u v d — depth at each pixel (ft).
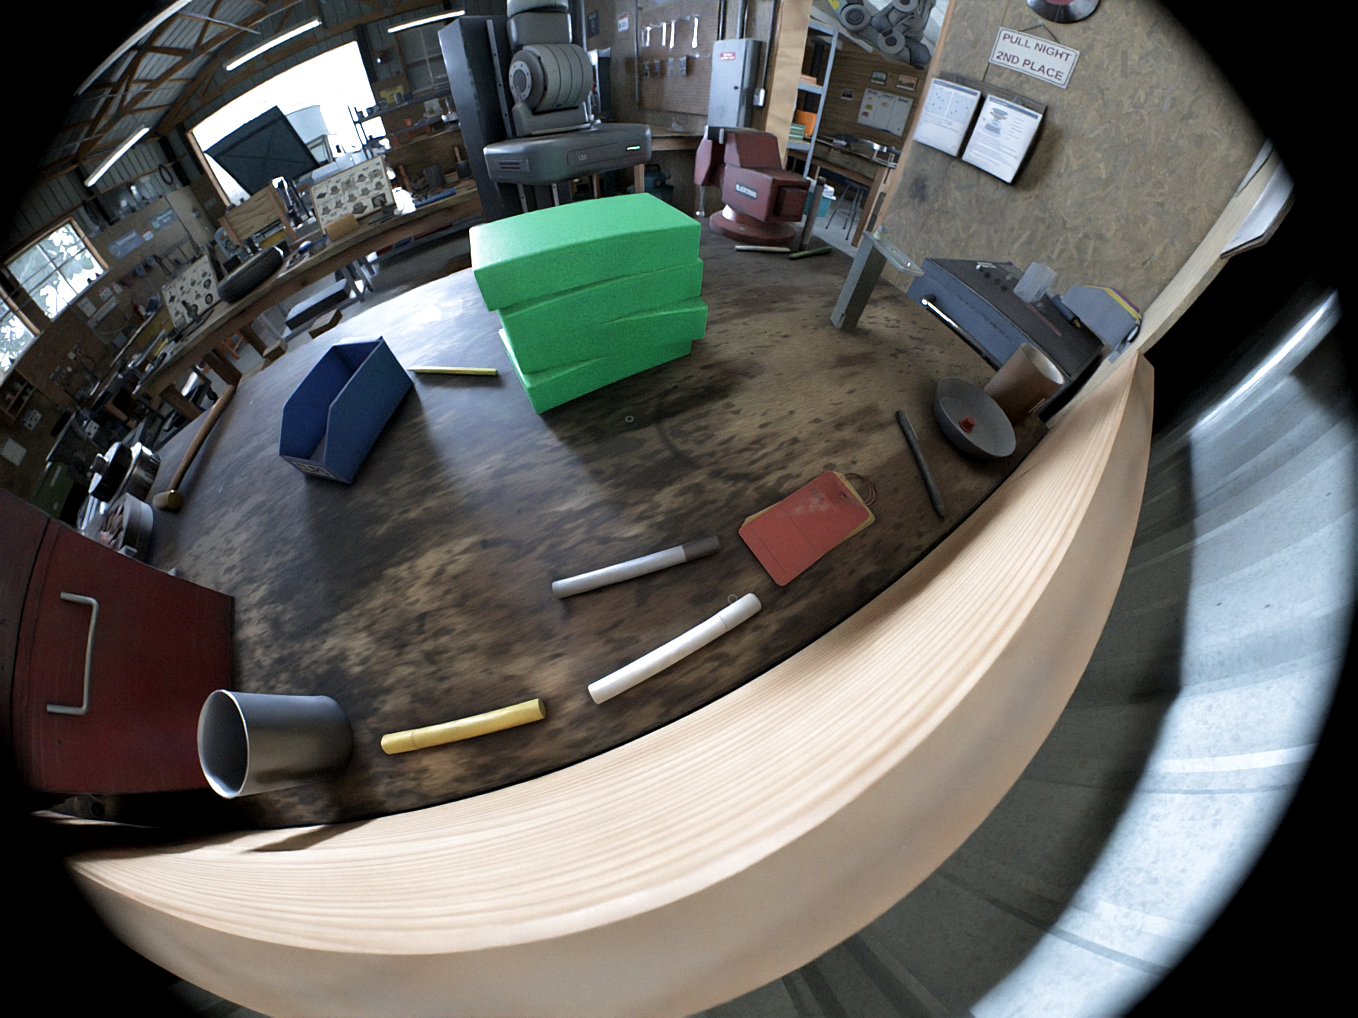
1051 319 1.733
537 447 1.058
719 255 1.760
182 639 0.470
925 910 0.217
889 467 1.038
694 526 0.933
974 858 0.252
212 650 0.568
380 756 0.594
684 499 0.973
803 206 1.636
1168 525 0.444
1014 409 1.110
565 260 0.769
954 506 0.966
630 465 1.027
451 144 4.078
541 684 0.726
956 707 0.184
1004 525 0.502
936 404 1.122
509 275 0.738
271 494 0.959
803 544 0.891
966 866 0.250
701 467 1.026
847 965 0.210
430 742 0.600
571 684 0.729
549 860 0.213
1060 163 1.388
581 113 1.392
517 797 0.473
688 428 1.098
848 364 1.292
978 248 2.846
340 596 0.794
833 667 0.462
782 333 1.374
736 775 0.274
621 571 0.827
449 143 4.035
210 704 0.342
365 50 6.799
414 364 1.289
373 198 3.660
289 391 1.264
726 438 1.081
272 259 2.919
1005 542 0.414
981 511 0.827
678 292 0.997
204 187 6.575
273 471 1.014
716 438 1.080
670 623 0.806
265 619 0.725
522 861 0.220
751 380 1.216
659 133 5.723
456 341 1.355
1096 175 1.128
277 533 0.879
